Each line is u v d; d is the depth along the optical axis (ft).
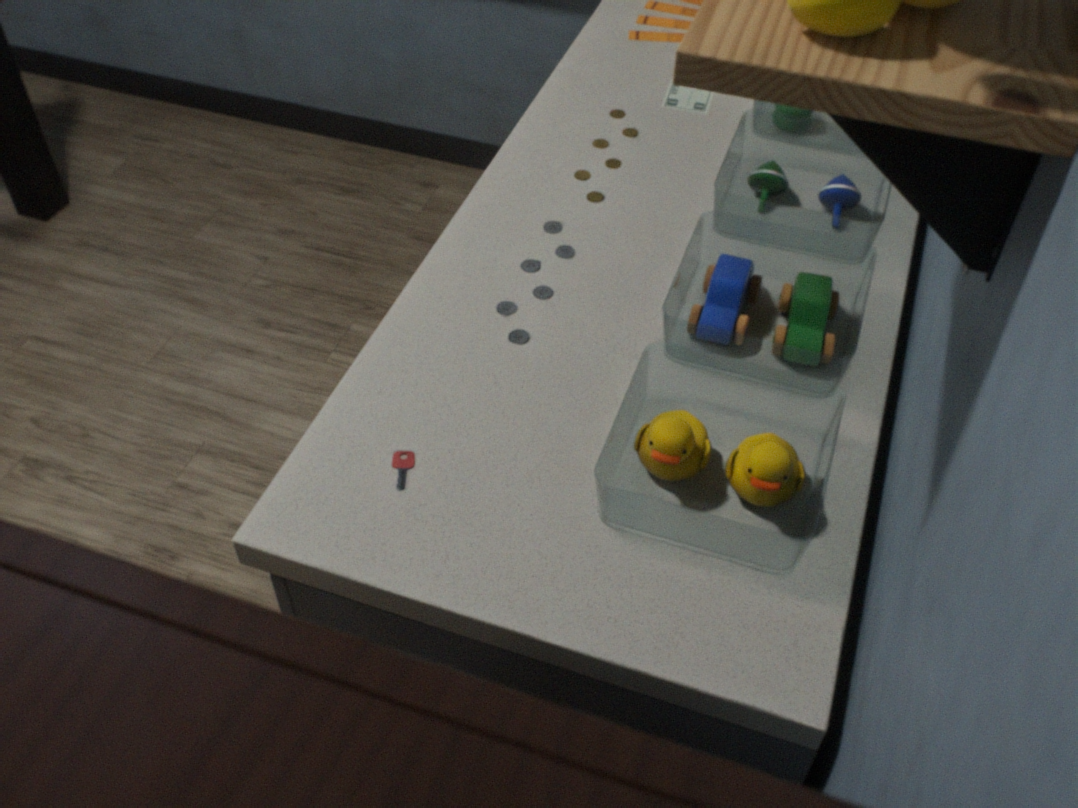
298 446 3.441
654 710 3.007
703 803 0.971
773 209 4.349
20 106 8.579
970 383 2.275
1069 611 1.190
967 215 2.321
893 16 2.037
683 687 2.864
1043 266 1.835
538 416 3.538
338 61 9.531
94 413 7.647
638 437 3.305
